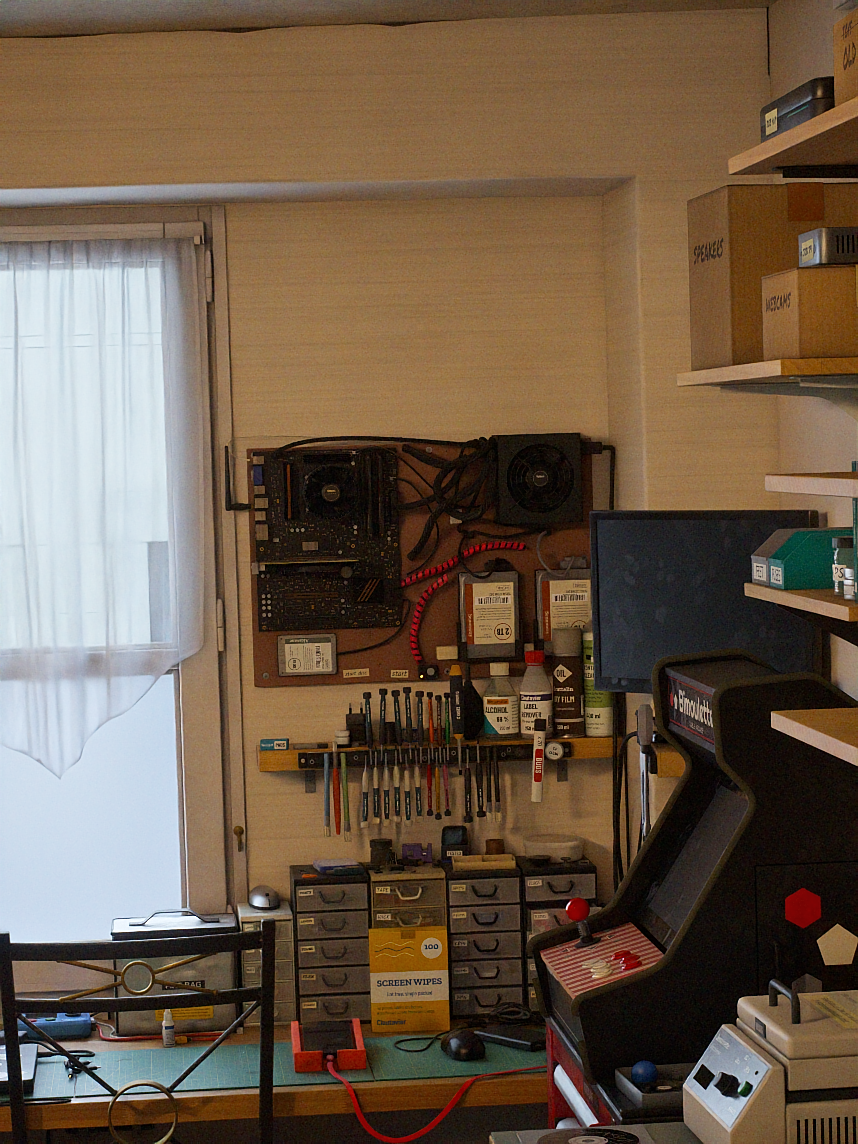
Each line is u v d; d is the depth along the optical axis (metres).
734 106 4.519
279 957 4.729
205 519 4.780
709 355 3.852
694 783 4.015
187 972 4.668
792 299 3.393
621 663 4.503
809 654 4.225
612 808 4.896
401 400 4.826
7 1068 4.119
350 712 4.780
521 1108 4.904
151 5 4.157
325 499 4.737
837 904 3.610
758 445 4.547
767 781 3.592
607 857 4.899
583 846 4.894
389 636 4.829
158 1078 4.330
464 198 4.823
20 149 4.410
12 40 4.398
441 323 4.829
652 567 4.444
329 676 4.821
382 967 4.624
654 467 4.531
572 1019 3.785
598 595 4.531
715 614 4.356
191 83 4.431
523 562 4.846
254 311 4.795
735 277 3.719
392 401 4.825
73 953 4.084
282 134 4.449
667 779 4.558
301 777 4.841
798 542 3.913
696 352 3.932
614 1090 3.550
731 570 4.327
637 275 4.523
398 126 4.466
